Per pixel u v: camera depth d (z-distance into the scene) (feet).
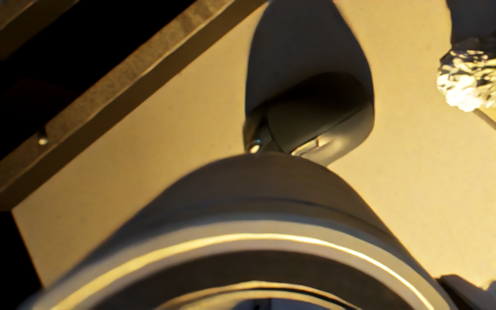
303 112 1.552
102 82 1.755
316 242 0.227
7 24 1.899
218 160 0.432
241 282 0.220
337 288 0.232
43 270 1.777
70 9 2.001
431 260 1.527
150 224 0.227
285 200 0.259
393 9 1.716
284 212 0.225
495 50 1.445
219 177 0.327
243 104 1.754
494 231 1.509
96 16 2.288
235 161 0.399
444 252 1.525
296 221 0.224
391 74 1.671
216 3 1.729
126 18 2.383
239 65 1.788
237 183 0.294
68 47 2.322
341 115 1.566
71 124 1.745
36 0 1.895
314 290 0.229
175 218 0.223
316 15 1.768
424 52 1.664
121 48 2.488
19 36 1.958
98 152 1.829
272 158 0.416
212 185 0.299
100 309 0.205
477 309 0.292
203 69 1.813
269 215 0.222
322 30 1.752
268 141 1.559
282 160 0.411
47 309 0.197
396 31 1.698
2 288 2.724
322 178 0.371
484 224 1.518
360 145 1.643
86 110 1.745
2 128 1.872
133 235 0.216
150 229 0.215
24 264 2.815
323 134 1.542
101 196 1.791
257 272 0.222
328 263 0.230
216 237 0.214
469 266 1.503
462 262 1.509
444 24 1.670
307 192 0.288
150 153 1.787
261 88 1.753
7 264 2.739
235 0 1.725
